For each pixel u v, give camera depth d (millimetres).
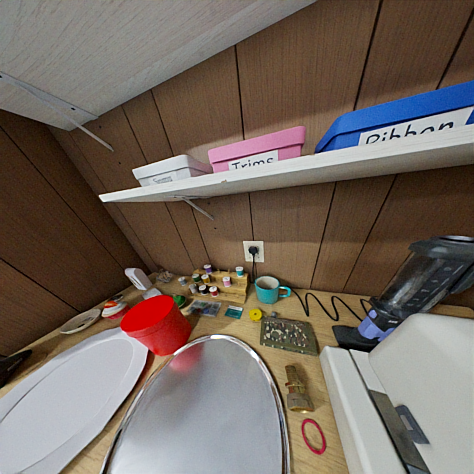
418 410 99
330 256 372
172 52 213
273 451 169
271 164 138
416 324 103
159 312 266
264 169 143
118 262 572
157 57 218
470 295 326
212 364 268
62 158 418
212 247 482
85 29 178
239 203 358
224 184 178
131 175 404
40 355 321
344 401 165
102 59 213
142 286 542
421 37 166
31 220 367
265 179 169
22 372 288
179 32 190
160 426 197
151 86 267
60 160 414
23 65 211
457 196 236
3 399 238
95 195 495
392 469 121
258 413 200
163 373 261
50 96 265
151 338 250
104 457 177
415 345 103
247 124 261
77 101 285
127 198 228
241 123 262
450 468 81
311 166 130
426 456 94
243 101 244
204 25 185
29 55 199
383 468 122
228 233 426
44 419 213
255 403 211
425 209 258
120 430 195
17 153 346
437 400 88
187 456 171
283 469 156
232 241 440
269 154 195
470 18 154
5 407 229
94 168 428
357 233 318
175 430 192
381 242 314
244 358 273
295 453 167
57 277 413
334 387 188
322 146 204
